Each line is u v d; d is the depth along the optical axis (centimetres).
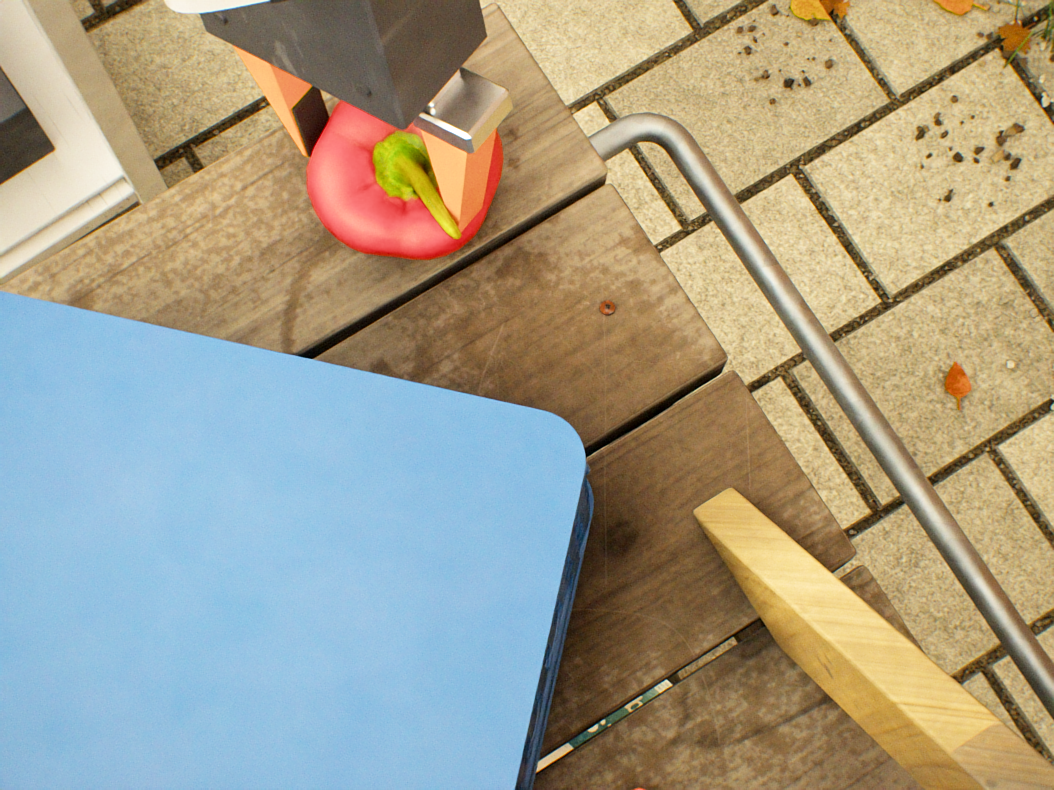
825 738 81.4
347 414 72.6
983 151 184.0
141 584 71.0
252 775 69.5
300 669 70.4
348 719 70.0
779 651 82.2
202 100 184.1
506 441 72.4
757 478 83.9
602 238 86.3
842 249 181.7
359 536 71.5
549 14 186.6
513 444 72.4
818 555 83.1
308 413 72.6
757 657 82.1
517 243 86.2
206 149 182.9
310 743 69.8
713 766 81.0
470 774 69.6
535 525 71.7
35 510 71.6
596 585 82.7
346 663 70.4
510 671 70.4
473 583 71.2
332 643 70.6
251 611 70.8
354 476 72.0
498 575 71.2
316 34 69.1
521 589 71.1
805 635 75.6
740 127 184.3
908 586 174.2
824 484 176.4
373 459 72.2
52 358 72.9
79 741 69.7
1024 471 176.9
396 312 85.4
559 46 185.8
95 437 72.2
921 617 173.6
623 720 81.5
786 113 184.7
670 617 82.4
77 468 71.9
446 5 69.3
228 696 70.1
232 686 70.2
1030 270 181.3
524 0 186.9
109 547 71.3
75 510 71.6
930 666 68.7
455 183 75.9
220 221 86.2
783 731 81.4
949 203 182.8
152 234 86.0
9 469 71.9
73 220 167.3
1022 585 174.5
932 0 187.5
